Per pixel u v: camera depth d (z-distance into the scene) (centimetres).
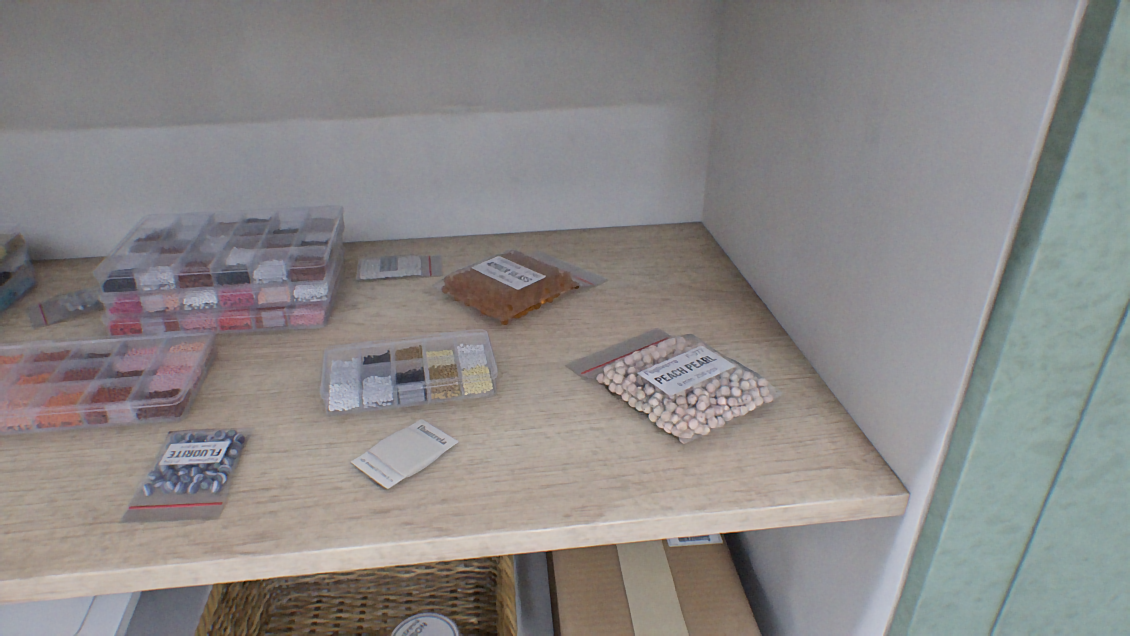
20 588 43.1
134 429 54.8
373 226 83.0
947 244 42.5
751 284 73.1
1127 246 36.5
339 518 46.7
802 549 65.4
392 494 48.5
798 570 66.5
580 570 75.1
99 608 64.1
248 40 72.4
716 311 68.7
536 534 45.7
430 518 46.6
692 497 47.9
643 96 79.4
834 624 60.1
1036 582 48.6
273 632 83.8
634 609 70.8
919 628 49.6
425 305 70.5
